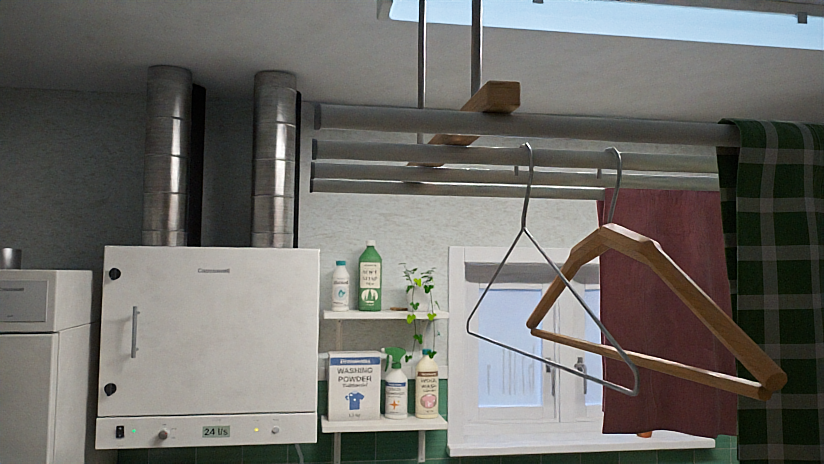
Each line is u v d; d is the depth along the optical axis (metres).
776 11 1.454
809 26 1.462
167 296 1.886
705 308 0.444
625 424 0.825
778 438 0.460
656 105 2.368
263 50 1.821
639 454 2.477
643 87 2.143
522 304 2.621
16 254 1.977
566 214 2.492
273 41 1.749
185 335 1.887
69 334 1.709
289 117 2.020
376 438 2.328
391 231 2.383
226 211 2.297
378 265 2.269
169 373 1.874
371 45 1.772
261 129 1.994
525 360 2.608
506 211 2.456
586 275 2.629
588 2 1.384
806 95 2.218
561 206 2.491
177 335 1.884
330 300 2.334
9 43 1.785
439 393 2.374
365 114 0.439
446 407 2.374
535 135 0.462
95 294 1.915
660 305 0.856
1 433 1.575
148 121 1.956
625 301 0.832
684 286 0.469
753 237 0.469
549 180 0.711
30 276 1.607
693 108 2.405
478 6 0.519
